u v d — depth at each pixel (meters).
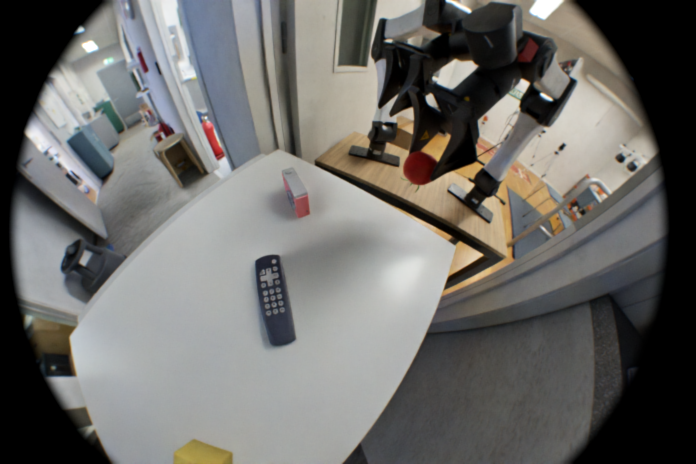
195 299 0.242
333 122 0.657
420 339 0.241
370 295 0.282
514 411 0.139
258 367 0.201
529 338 0.220
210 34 0.254
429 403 0.346
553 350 0.151
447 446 0.185
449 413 0.262
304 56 0.358
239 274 0.281
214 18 0.208
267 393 0.180
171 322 0.210
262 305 0.237
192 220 0.335
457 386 0.314
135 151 1.885
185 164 1.500
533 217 1.596
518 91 1.878
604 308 0.093
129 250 0.922
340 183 0.433
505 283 0.324
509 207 1.618
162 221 1.123
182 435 0.108
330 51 0.399
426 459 0.189
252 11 0.201
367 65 0.551
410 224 0.376
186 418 0.128
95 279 0.555
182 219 0.334
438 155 2.048
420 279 0.303
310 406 0.176
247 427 0.144
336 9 0.289
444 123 0.211
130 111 2.871
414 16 0.195
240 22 0.205
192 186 1.382
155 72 0.742
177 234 0.310
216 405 0.154
